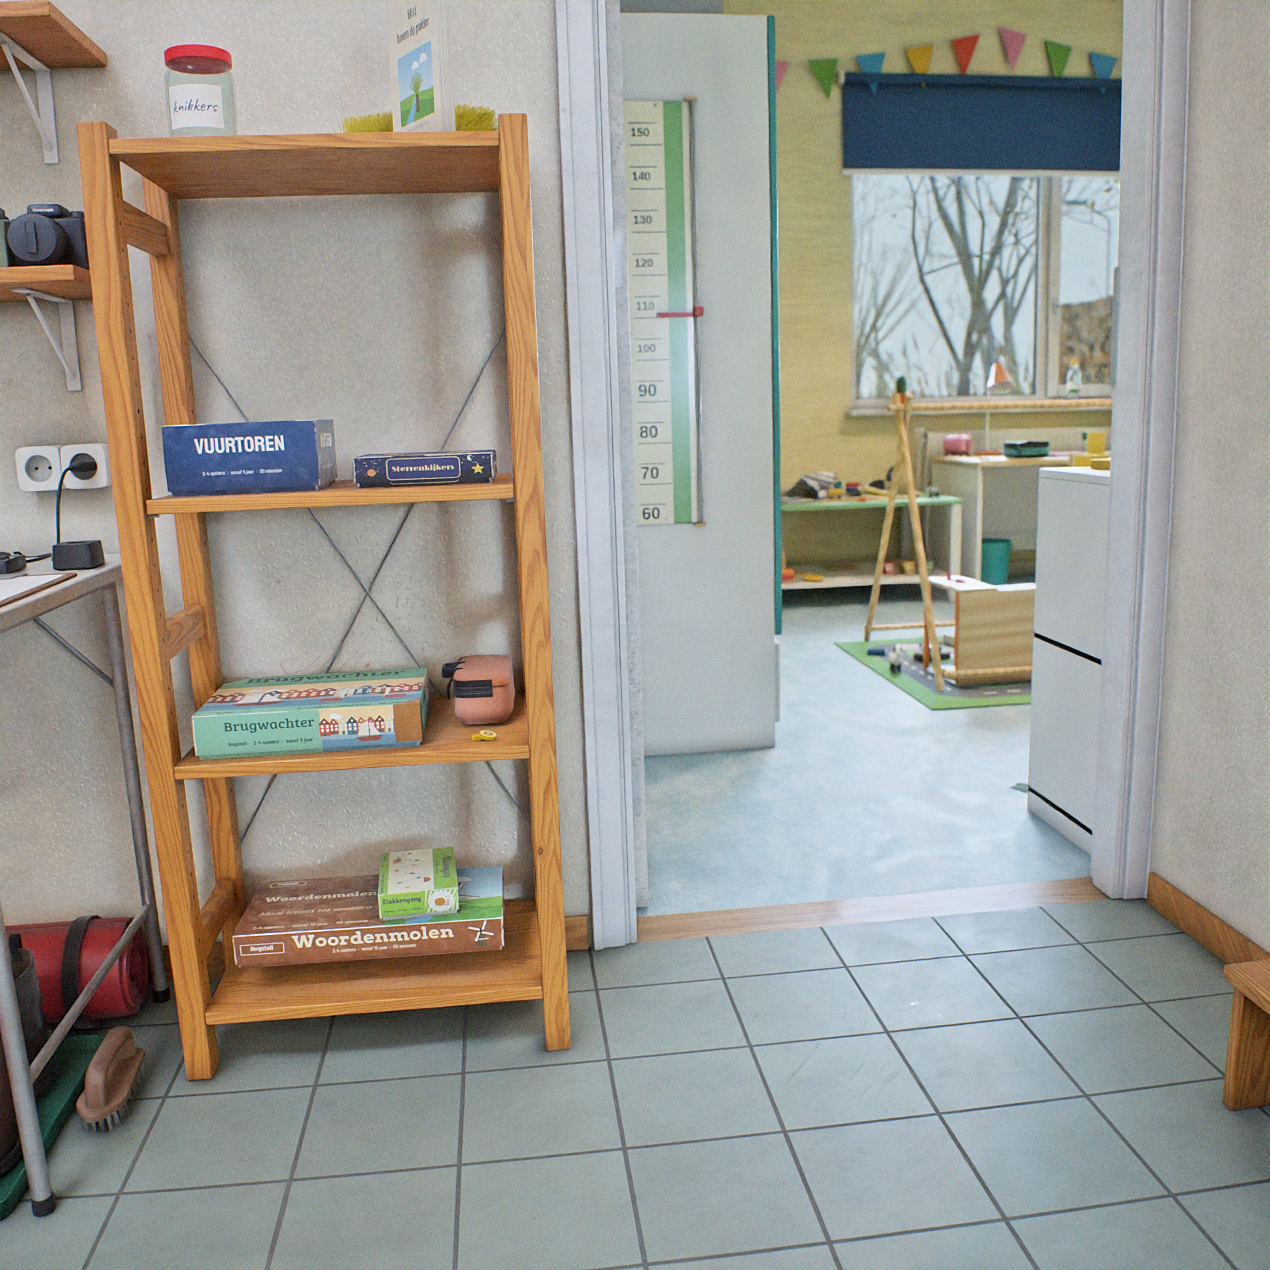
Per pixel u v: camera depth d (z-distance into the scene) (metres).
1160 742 1.947
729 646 2.933
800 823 2.448
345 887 1.699
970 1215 1.236
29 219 1.445
